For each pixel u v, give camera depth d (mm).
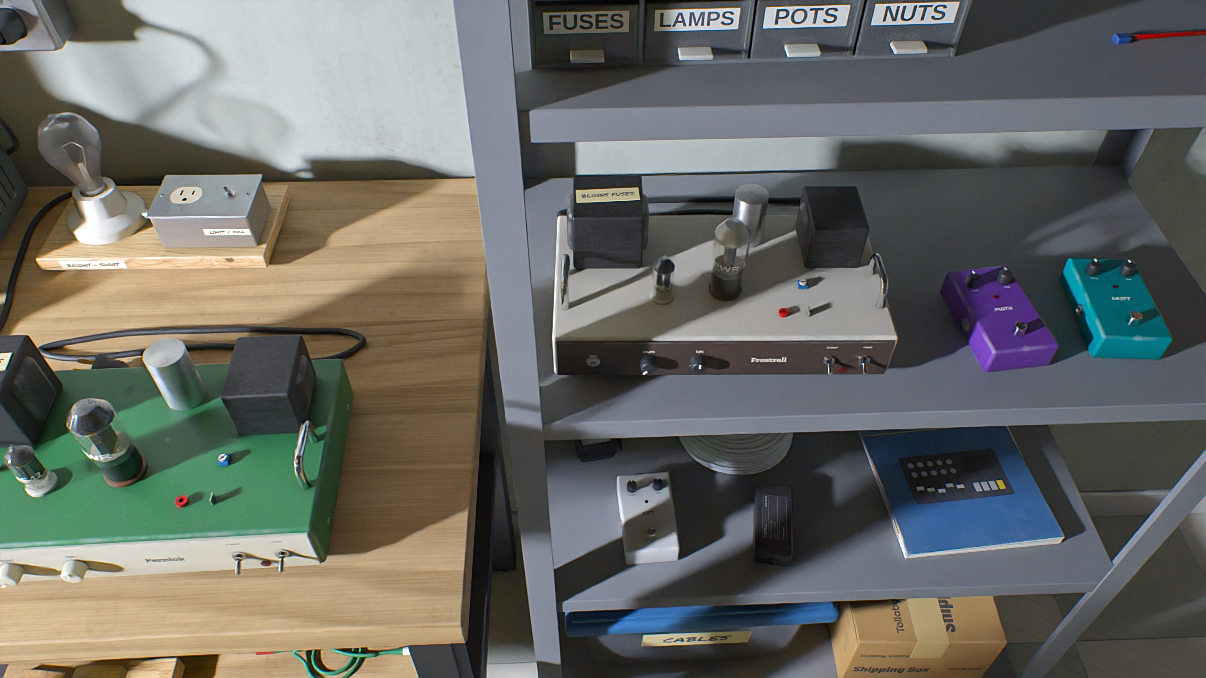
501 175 669
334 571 791
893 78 665
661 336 892
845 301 926
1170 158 1212
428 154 1152
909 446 1331
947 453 1323
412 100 1094
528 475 956
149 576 786
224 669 1219
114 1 989
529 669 1649
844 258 947
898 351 968
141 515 752
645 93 649
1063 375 947
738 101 643
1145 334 941
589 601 1182
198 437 806
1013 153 1194
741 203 940
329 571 791
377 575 788
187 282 1030
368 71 1063
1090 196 1146
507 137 645
